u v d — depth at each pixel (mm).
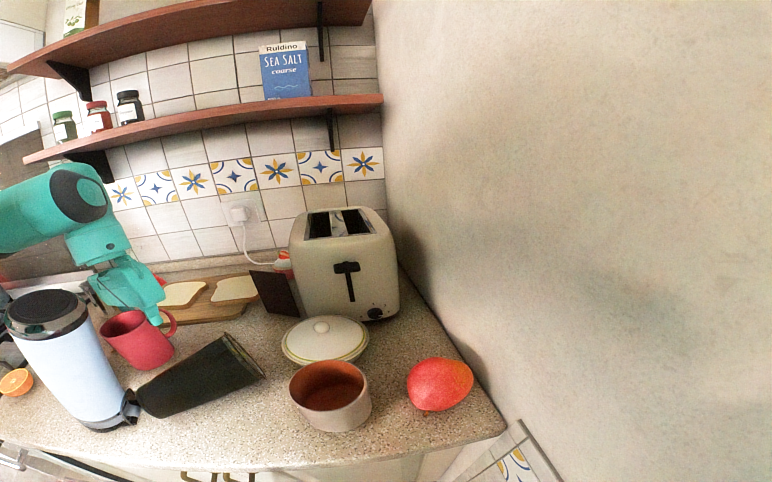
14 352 348
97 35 241
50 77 313
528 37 134
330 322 375
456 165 300
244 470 228
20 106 341
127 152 507
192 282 575
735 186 65
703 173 76
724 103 55
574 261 165
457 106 260
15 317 137
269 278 445
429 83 305
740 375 64
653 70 76
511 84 173
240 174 601
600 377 147
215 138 542
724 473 51
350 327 367
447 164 322
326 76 509
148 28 284
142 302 301
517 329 242
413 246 549
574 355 171
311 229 468
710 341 81
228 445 245
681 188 88
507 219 231
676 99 74
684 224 91
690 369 89
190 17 291
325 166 631
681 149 82
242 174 602
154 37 327
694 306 90
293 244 386
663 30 59
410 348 403
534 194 190
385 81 487
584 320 161
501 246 249
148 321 346
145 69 407
